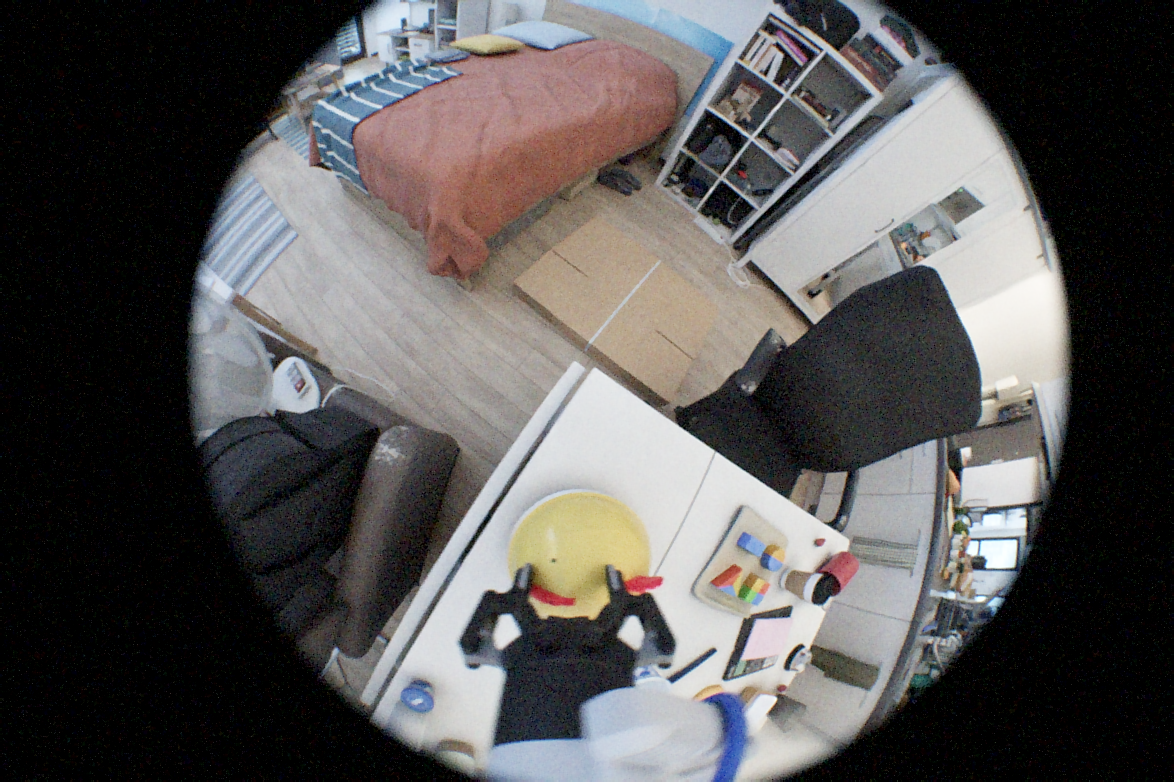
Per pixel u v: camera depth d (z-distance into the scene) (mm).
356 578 261
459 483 854
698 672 295
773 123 1256
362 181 662
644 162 1873
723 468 440
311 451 238
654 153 1848
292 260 714
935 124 443
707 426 735
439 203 606
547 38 955
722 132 1355
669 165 1594
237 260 500
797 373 657
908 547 627
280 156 675
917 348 428
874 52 426
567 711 51
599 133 1008
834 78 790
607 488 363
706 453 436
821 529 488
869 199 956
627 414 408
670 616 324
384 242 970
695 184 1809
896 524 769
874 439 586
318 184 834
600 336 1137
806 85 927
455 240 722
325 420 329
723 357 1490
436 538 748
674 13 849
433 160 555
